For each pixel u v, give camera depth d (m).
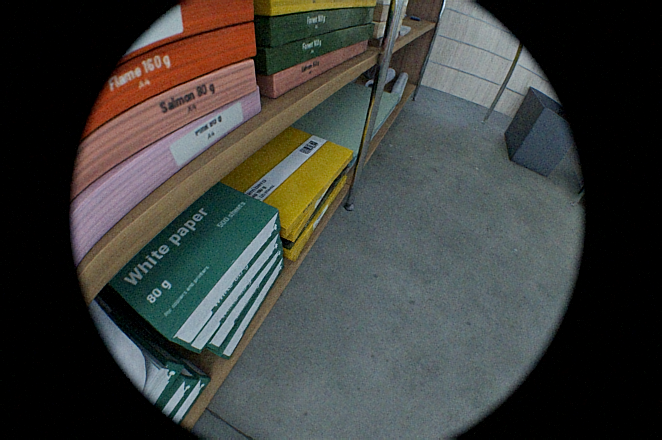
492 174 1.001
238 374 0.446
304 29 0.220
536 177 1.039
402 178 0.910
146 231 0.136
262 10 0.169
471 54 1.142
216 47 0.139
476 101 1.298
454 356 0.502
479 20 0.994
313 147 0.571
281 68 0.224
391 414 0.420
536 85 1.056
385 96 1.022
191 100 0.141
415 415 0.419
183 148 0.151
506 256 0.705
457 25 1.073
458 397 0.442
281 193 0.458
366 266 0.642
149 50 0.101
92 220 0.106
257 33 0.189
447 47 1.178
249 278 0.347
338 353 0.494
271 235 0.353
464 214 0.812
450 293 0.608
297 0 0.186
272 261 0.426
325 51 0.279
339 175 0.593
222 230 0.305
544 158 0.998
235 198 0.345
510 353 0.505
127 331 0.252
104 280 0.117
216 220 0.315
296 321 0.531
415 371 0.478
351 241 0.692
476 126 1.319
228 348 0.362
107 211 0.114
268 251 0.372
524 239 0.761
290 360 0.475
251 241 0.301
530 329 0.546
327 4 0.230
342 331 0.526
